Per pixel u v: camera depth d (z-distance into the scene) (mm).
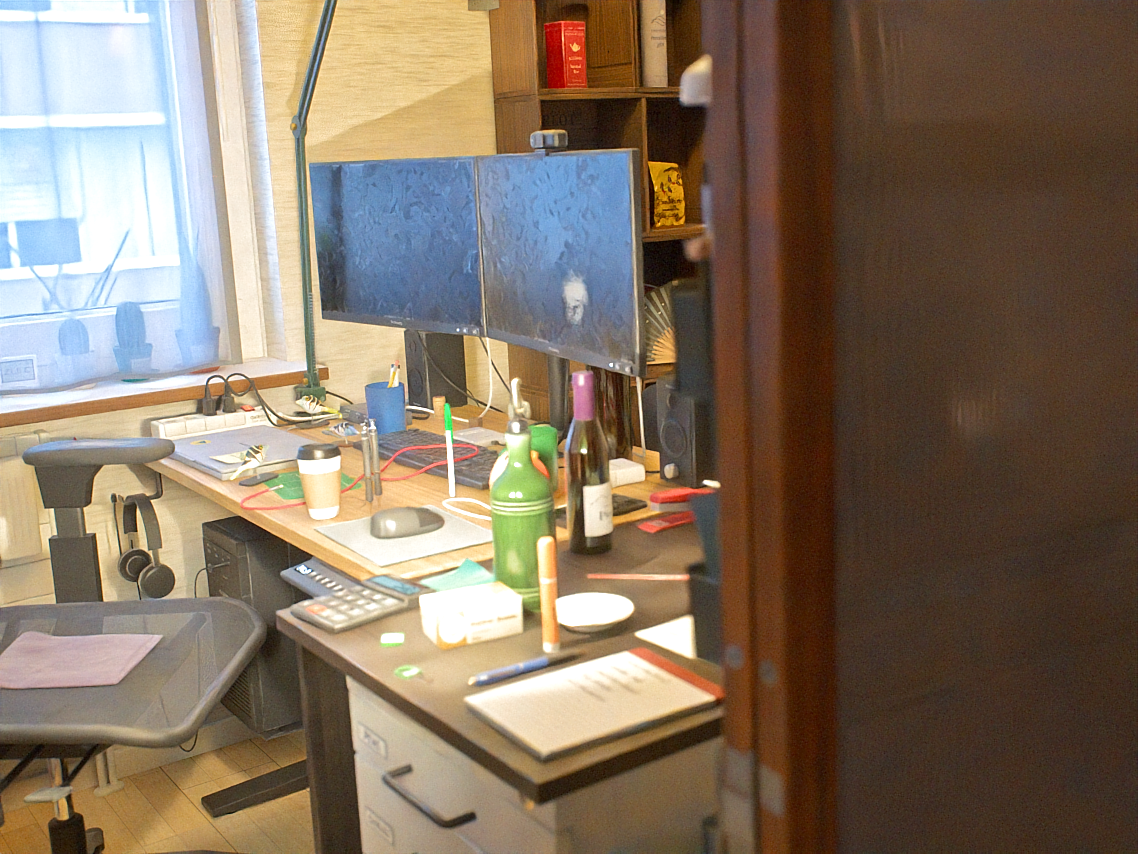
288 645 2386
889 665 849
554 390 2433
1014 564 906
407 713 1300
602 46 3136
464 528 1861
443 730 1239
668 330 3308
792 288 755
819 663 811
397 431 2480
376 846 1469
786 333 758
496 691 1280
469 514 1935
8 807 2650
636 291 1845
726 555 830
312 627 1503
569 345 2050
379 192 2506
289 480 2191
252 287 2935
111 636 2011
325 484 1932
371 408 2471
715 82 772
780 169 738
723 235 786
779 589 790
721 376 807
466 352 3139
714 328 806
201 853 2122
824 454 787
